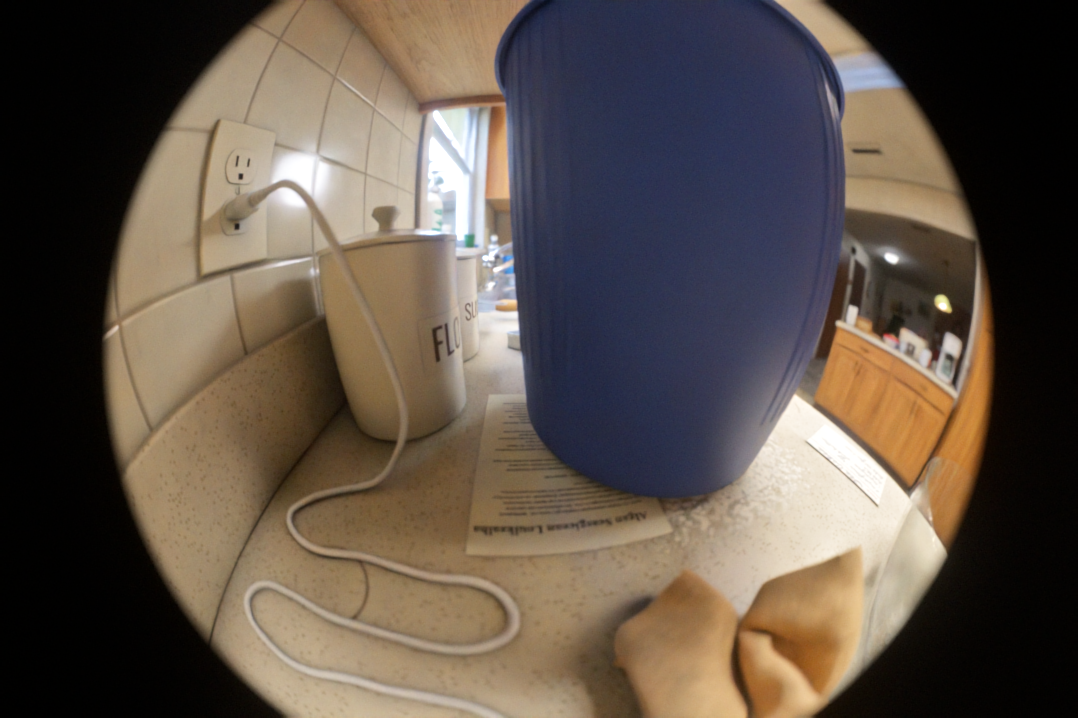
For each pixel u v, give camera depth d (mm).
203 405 54
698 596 66
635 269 97
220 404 69
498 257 1132
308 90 76
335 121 138
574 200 101
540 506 151
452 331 210
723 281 83
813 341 94
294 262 153
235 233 72
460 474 173
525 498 157
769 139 50
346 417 214
